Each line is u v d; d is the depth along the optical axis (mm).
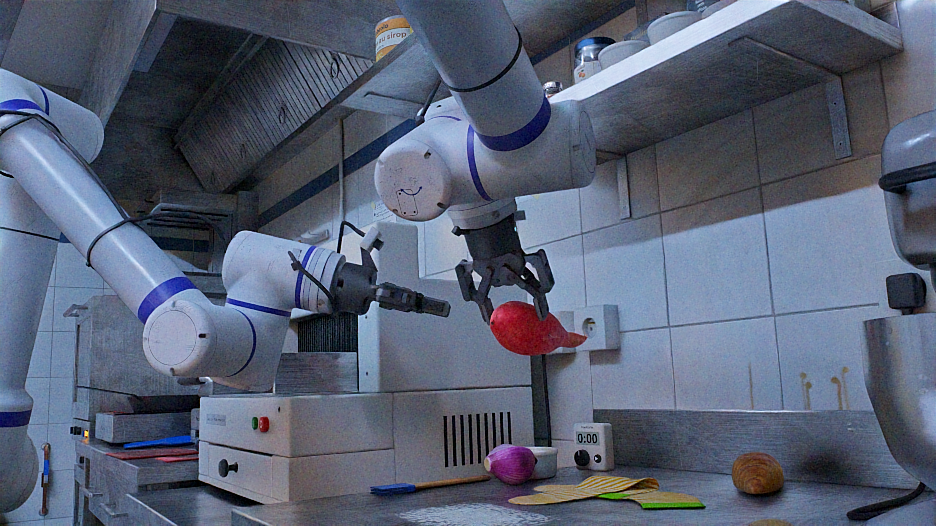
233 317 1000
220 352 950
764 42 914
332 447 1185
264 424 1220
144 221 3248
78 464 3056
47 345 3191
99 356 2675
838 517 761
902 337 503
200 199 3040
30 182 1047
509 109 728
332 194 2511
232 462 1386
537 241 1569
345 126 2452
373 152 2261
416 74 1691
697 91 1068
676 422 1211
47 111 1196
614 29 1412
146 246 1012
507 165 805
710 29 901
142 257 995
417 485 1088
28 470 1242
